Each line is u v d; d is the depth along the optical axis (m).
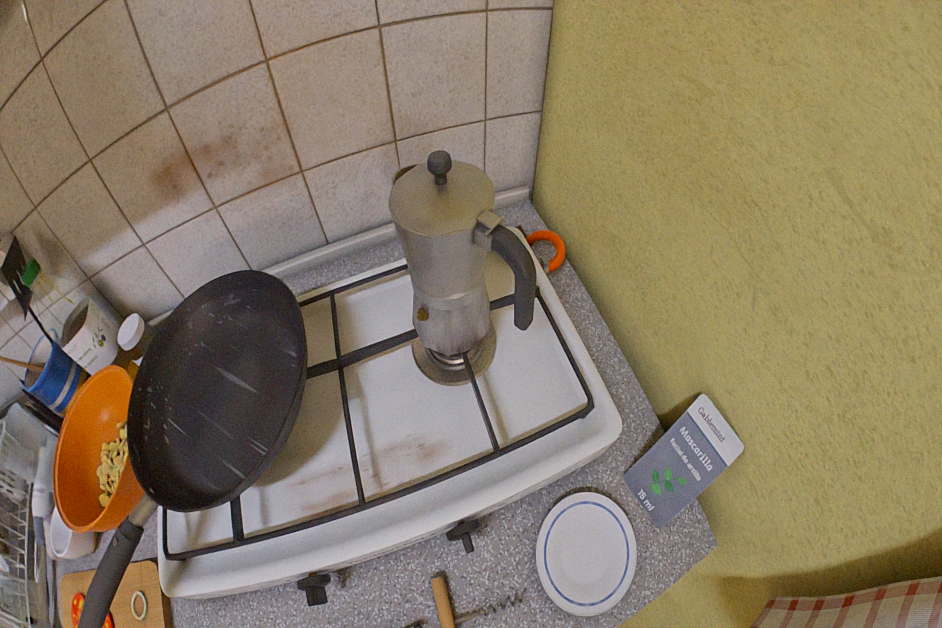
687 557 0.318
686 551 0.322
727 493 0.322
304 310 0.423
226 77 0.316
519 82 0.479
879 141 0.110
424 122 0.475
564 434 0.341
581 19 0.363
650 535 0.337
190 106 0.313
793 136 0.176
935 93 0.055
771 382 0.248
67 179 0.258
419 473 0.323
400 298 0.435
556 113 0.495
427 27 0.377
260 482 0.311
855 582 0.146
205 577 0.243
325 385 0.372
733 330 0.285
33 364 0.281
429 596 0.314
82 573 0.243
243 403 0.309
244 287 0.355
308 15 0.312
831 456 0.186
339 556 0.269
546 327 0.409
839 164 0.146
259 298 0.359
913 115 0.078
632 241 0.413
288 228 0.505
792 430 0.228
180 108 0.307
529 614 0.303
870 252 0.137
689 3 0.219
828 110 0.141
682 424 0.340
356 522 0.296
